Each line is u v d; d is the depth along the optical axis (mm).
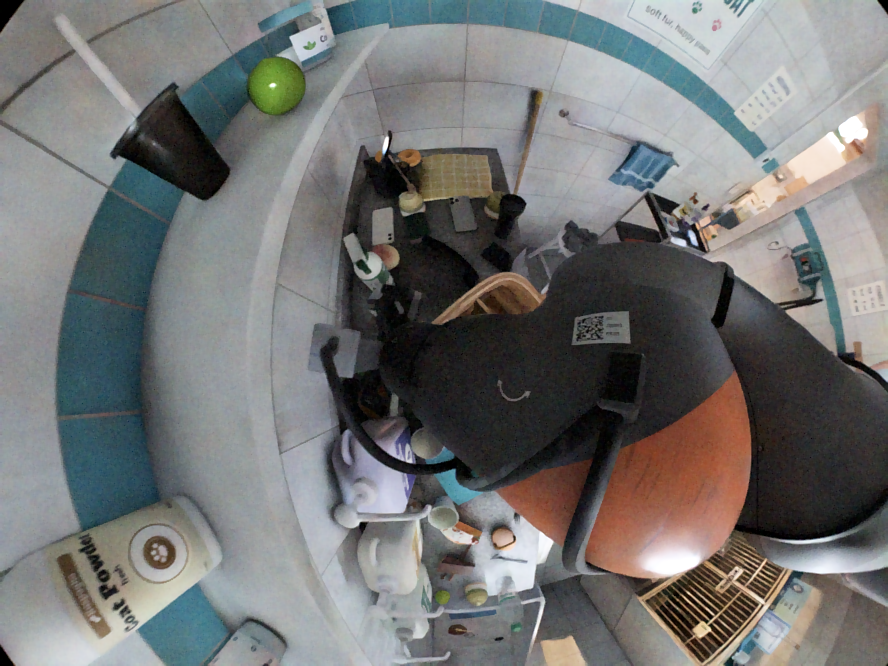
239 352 83
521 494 75
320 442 414
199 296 87
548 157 739
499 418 85
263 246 92
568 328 77
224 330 84
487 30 231
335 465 350
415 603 330
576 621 699
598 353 63
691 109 249
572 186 907
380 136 614
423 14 181
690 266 54
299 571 68
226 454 75
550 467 64
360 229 653
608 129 512
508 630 684
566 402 64
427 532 532
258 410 85
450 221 656
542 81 383
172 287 89
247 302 86
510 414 81
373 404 231
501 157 767
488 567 509
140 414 72
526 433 74
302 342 400
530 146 690
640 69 217
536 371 78
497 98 476
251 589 59
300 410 366
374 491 315
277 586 62
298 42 84
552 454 56
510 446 79
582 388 62
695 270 54
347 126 502
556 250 1609
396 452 404
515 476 64
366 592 361
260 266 92
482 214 660
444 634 684
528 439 73
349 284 603
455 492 548
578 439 52
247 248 91
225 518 69
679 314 52
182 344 83
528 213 1182
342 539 375
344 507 240
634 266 65
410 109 513
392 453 384
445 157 689
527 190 979
